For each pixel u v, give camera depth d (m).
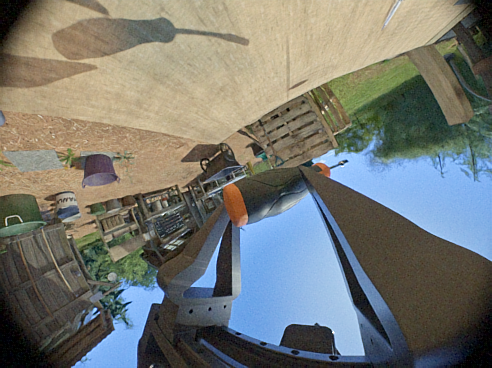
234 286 0.053
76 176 0.612
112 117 0.088
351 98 2.538
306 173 0.052
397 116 4.311
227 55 0.103
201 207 6.536
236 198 0.051
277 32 0.086
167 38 0.055
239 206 0.050
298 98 1.356
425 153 2.959
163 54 0.067
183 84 0.117
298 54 0.129
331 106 1.220
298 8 0.056
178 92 0.125
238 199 0.051
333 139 1.346
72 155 0.428
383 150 5.138
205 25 0.059
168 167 2.113
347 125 1.138
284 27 0.080
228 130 0.322
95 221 2.002
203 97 0.160
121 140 0.800
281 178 0.062
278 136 1.552
